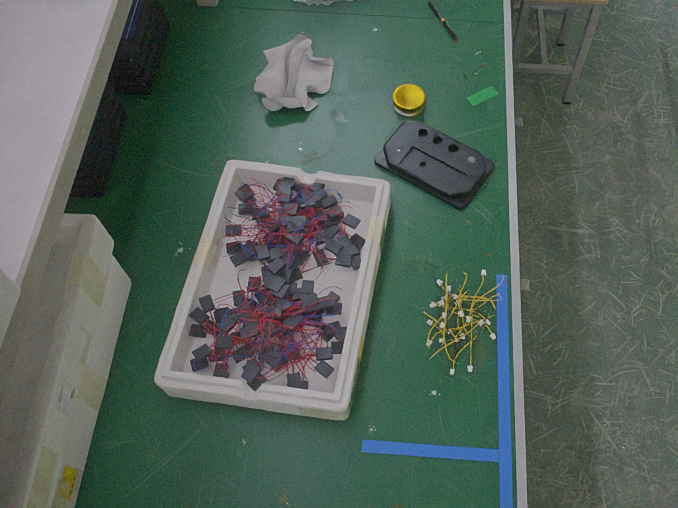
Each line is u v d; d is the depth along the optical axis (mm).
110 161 1237
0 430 910
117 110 1262
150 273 1148
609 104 2342
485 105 1351
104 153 1211
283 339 1040
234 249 1137
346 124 1313
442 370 1095
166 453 1014
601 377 1887
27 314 762
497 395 1080
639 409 1850
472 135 1316
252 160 1264
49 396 884
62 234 1020
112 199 1211
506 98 1361
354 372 1027
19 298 745
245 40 1400
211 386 1002
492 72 1392
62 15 933
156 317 1113
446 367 1097
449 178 1243
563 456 1782
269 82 1306
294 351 1055
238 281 1058
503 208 1242
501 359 1107
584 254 2064
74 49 906
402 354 1104
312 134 1298
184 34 1399
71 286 954
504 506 1002
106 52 923
